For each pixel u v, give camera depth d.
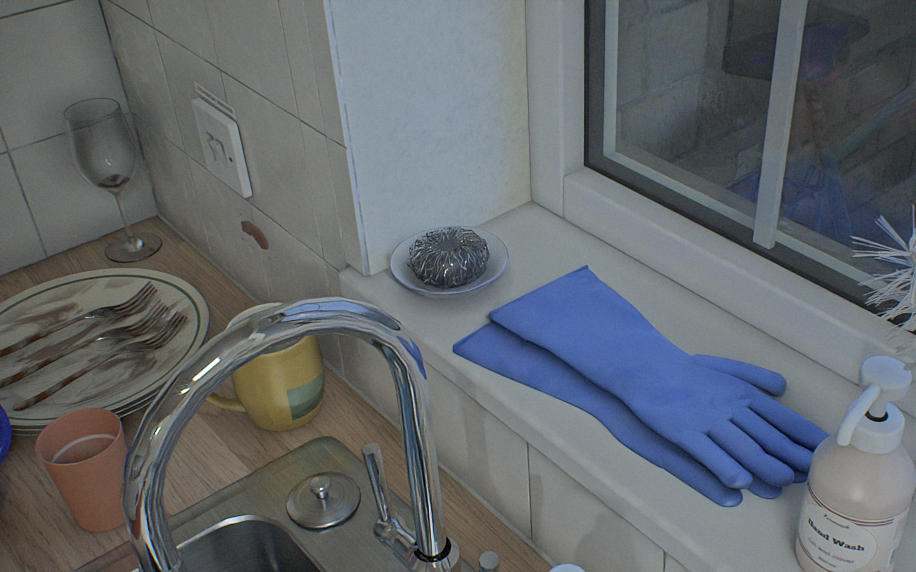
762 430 0.754
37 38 1.178
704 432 0.752
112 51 1.241
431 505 0.757
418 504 0.756
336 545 0.909
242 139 1.041
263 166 1.027
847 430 0.549
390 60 0.861
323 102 0.865
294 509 0.936
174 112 1.165
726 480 0.716
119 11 1.167
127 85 1.256
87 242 1.329
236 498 0.958
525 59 0.963
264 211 1.077
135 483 0.572
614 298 0.886
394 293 0.929
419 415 0.703
